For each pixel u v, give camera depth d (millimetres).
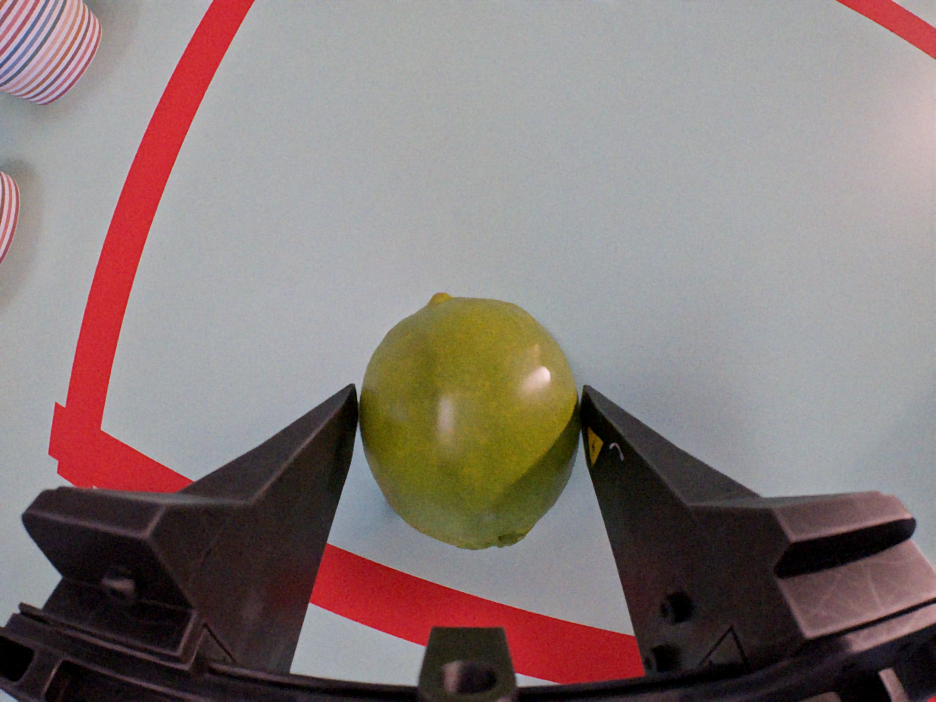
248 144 170
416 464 104
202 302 169
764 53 153
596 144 158
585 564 154
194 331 169
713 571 62
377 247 163
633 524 91
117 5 184
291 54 170
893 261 146
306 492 93
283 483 83
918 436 142
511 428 102
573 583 154
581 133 159
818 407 148
